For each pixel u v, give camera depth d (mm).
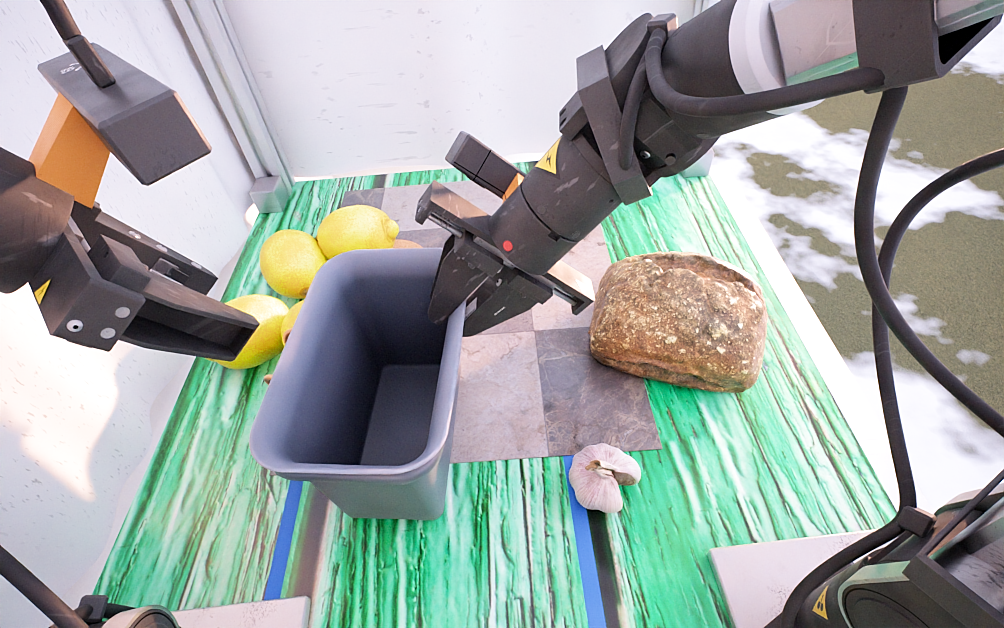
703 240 649
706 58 228
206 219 645
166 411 612
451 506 448
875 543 281
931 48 161
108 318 202
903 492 275
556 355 545
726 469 451
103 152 226
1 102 382
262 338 528
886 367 285
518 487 455
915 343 253
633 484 432
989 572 210
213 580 423
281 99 724
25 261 214
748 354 466
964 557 218
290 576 420
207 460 496
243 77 663
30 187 212
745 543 410
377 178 799
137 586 424
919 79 168
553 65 709
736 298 476
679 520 426
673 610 383
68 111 213
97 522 444
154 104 191
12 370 381
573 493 447
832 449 456
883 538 279
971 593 203
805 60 197
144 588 422
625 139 276
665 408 496
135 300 206
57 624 225
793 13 194
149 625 268
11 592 383
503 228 351
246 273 674
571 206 323
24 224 209
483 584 405
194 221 629
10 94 389
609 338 493
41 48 431
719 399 498
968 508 227
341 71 704
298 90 715
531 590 400
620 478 431
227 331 288
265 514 456
